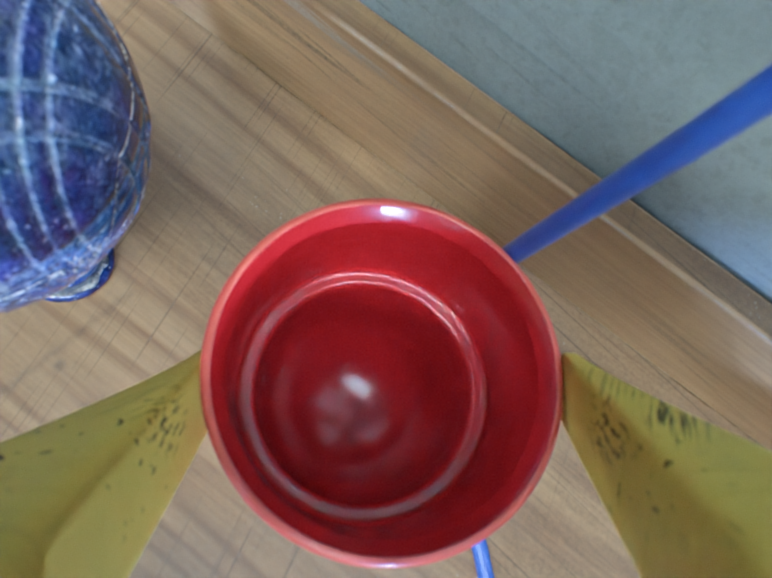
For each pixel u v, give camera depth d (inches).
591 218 4.55
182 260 8.87
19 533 2.65
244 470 4.52
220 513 7.83
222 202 9.32
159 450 4.08
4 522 2.69
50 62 4.19
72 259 5.02
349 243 6.02
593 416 4.54
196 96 9.86
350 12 8.13
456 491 5.96
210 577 7.56
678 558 3.19
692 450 3.47
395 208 5.52
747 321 7.76
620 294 8.91
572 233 8.48
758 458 3.38
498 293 5.81
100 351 8.20
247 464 4.61
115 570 3.44
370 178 10.02
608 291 9.04
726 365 8.68
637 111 7.00
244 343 6.15
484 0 7.11
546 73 7.39
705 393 9.59
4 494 2.91
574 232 8.43
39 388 7.89
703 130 3.34
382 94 8.67
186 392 4.62
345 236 5.80
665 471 3.38
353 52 8.33
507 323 5.91
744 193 6.98
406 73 8.02
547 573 8.42
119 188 5.05
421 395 8.06
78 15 4.54
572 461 9.06
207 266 8.92
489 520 4.73
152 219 8.99
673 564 3.24
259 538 7.82
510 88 7.94
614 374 9.71
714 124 3.27
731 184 6.99
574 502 8.85
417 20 8.02
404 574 8.04
